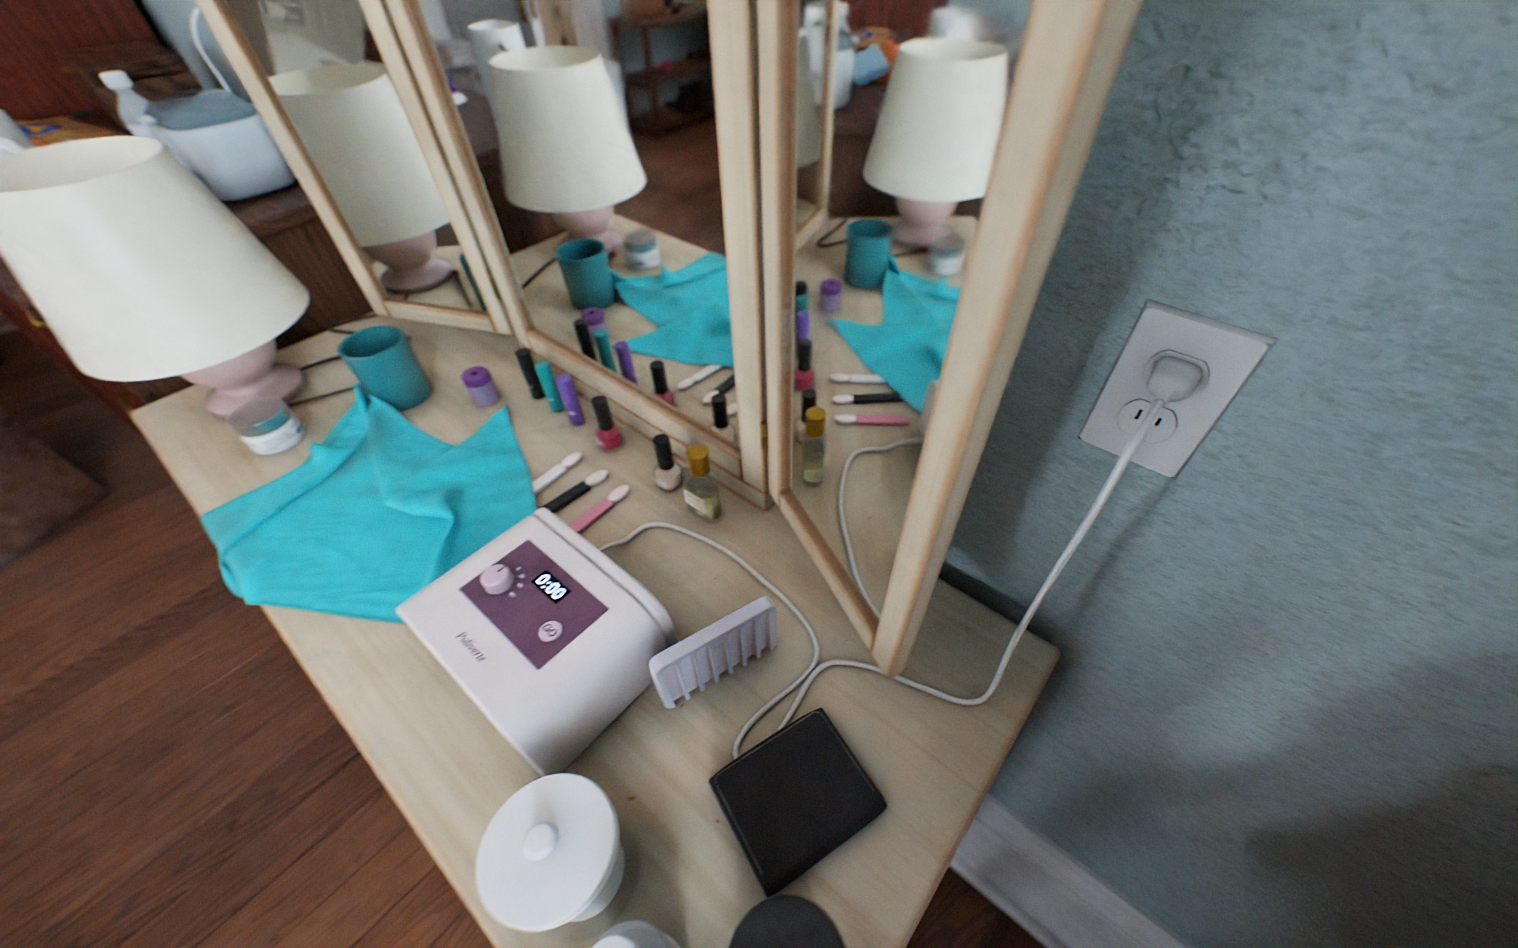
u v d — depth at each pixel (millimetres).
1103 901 812
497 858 354
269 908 1039
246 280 690
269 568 620
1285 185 287
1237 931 675
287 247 906
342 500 686
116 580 1523
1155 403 338
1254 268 314
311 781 1183
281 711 1282
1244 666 462
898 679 526
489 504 678
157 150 671
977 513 555
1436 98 243
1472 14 226
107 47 1196
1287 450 354
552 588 494
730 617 485
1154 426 391
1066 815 773
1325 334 311
